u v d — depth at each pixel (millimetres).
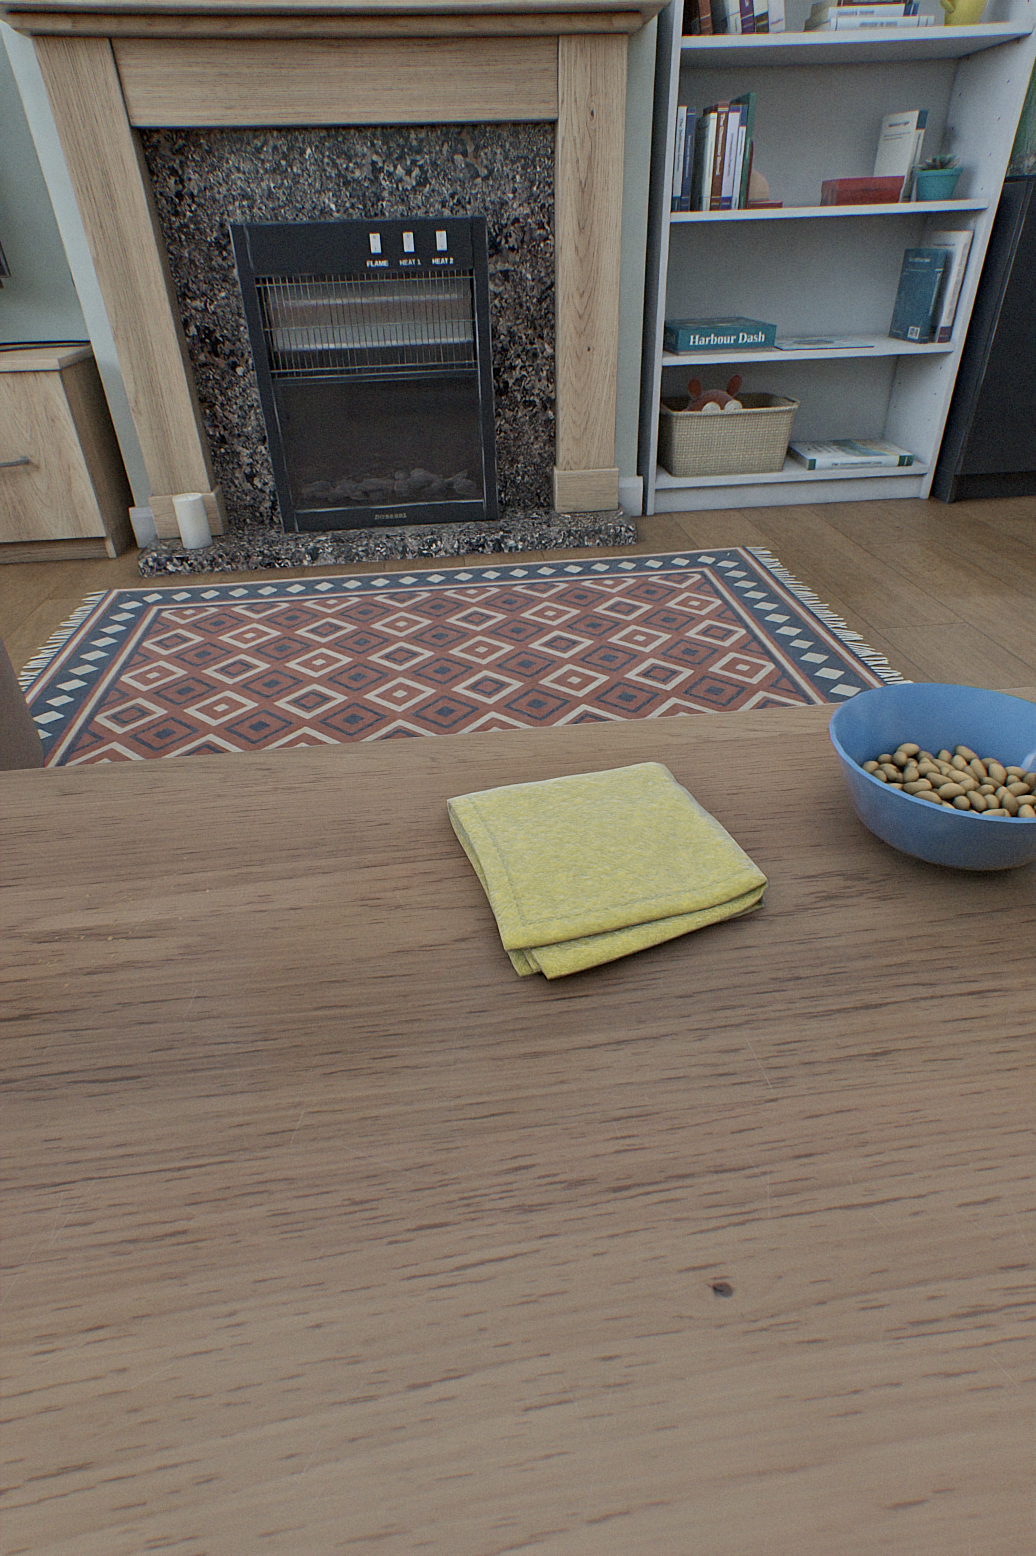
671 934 346
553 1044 311
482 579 1891
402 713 1382
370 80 1683
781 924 360
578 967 332
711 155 1892
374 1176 269
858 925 359
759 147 2113
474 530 2073
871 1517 197
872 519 2211
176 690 1474
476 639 1616
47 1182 270
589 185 1809
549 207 1880
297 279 1894
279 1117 288
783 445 2259
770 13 1780
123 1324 235
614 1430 211
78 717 1400
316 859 406
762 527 2177
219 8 1534
